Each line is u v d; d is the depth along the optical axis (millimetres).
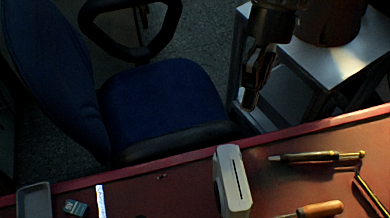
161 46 1361
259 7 534
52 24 923
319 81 1021
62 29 982
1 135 1506
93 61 1681
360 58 1064
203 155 755
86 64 1079
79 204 684
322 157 725
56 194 715
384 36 1112
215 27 2089
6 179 1486
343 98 1784
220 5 2195
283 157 726
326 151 731
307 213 659
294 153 731
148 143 839
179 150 842
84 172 1599
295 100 1484
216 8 2180
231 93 1581
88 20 1153
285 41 543
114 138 1177
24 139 1702
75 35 1064
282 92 1509
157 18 2145
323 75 1032
